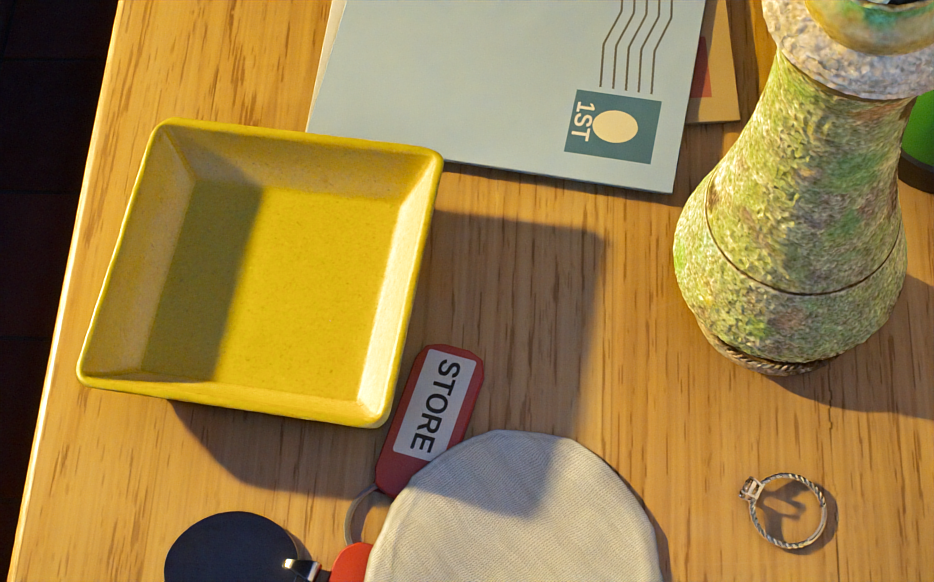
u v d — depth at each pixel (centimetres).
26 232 135.9
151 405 40.3
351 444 39.5
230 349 40.4
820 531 37.6
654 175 42.1
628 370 40.0
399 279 40.2
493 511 38.1
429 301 41.2
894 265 35.6
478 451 38.8
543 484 38.4
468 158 42.7
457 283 41.4
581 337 40.5
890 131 29.9
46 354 130.2
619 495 38.2
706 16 44.6
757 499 38.2
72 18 146.6
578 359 40.2
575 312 40.8
